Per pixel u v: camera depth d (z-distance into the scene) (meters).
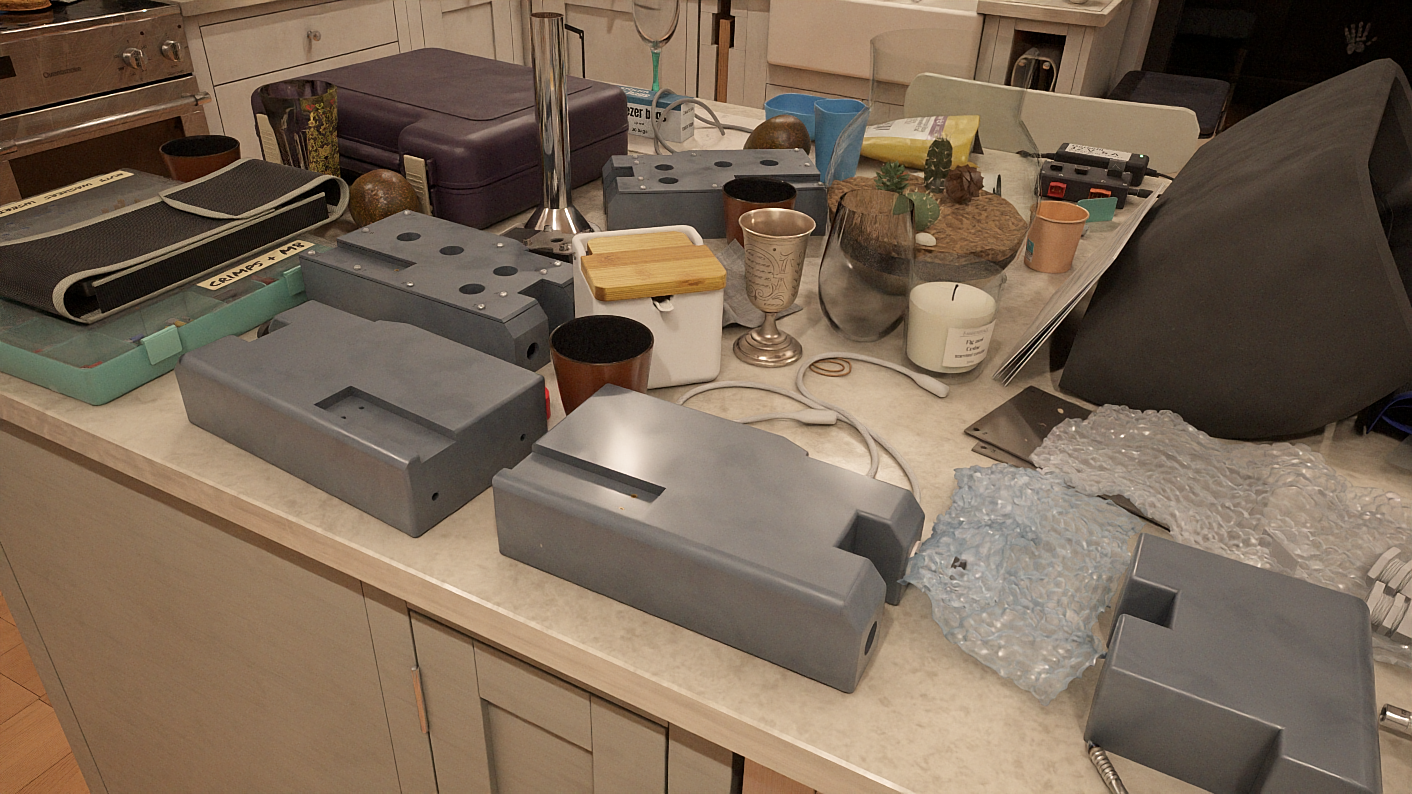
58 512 0.927
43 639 1.099
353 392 0.719
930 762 0.532
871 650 0.584
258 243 0.956
